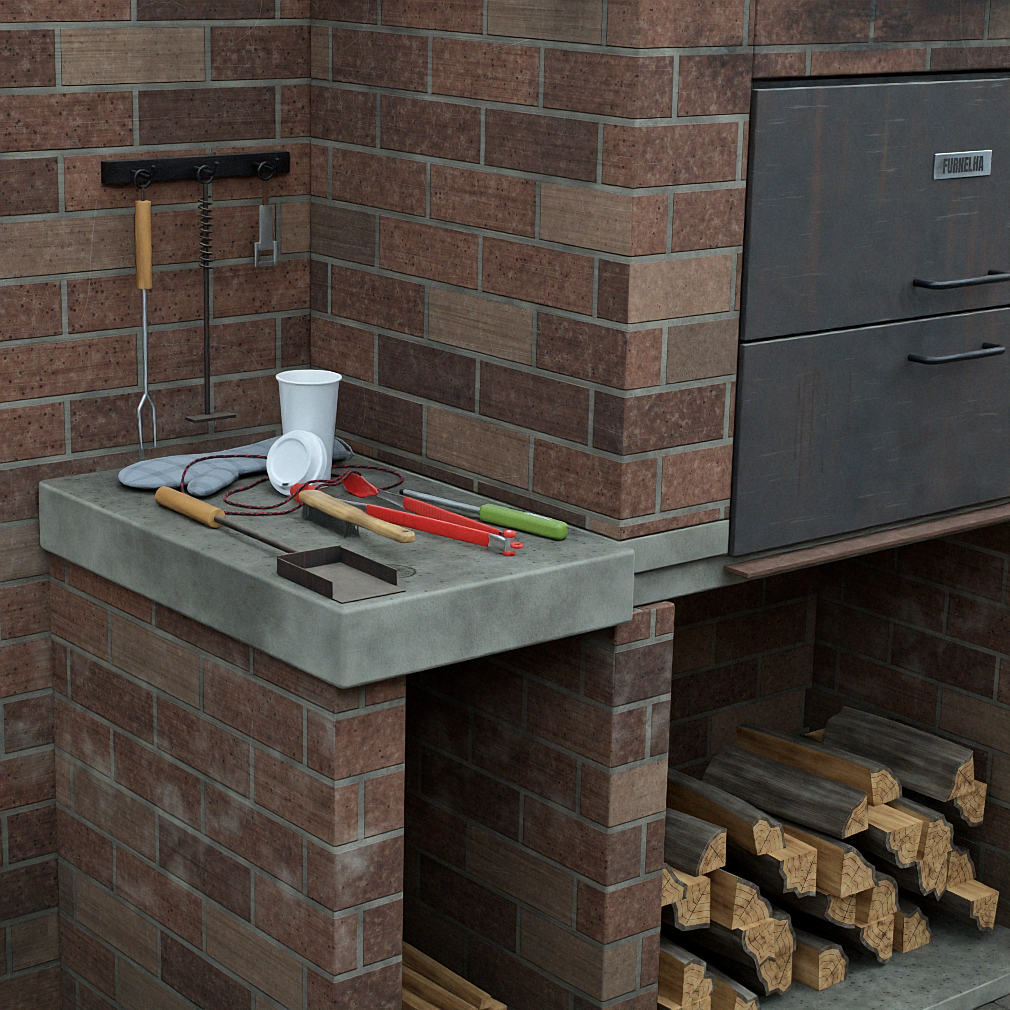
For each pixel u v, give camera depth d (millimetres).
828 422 3104
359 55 3191
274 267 3330
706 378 2946
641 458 2903
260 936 2883
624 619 2896
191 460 3152
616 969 3079
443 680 3251
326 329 3352
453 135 3053
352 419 3333
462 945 3309
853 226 3052
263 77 3249
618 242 2829
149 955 3124
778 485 3068
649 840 3065
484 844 3231
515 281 2996
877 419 3167
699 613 3889
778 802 3599
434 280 3132
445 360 3139
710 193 2880
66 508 3091
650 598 2985
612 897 3043
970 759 3697
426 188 3116
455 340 3115
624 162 2799
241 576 2764
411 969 3306
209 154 3220
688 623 3877
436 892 3341
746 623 3970
